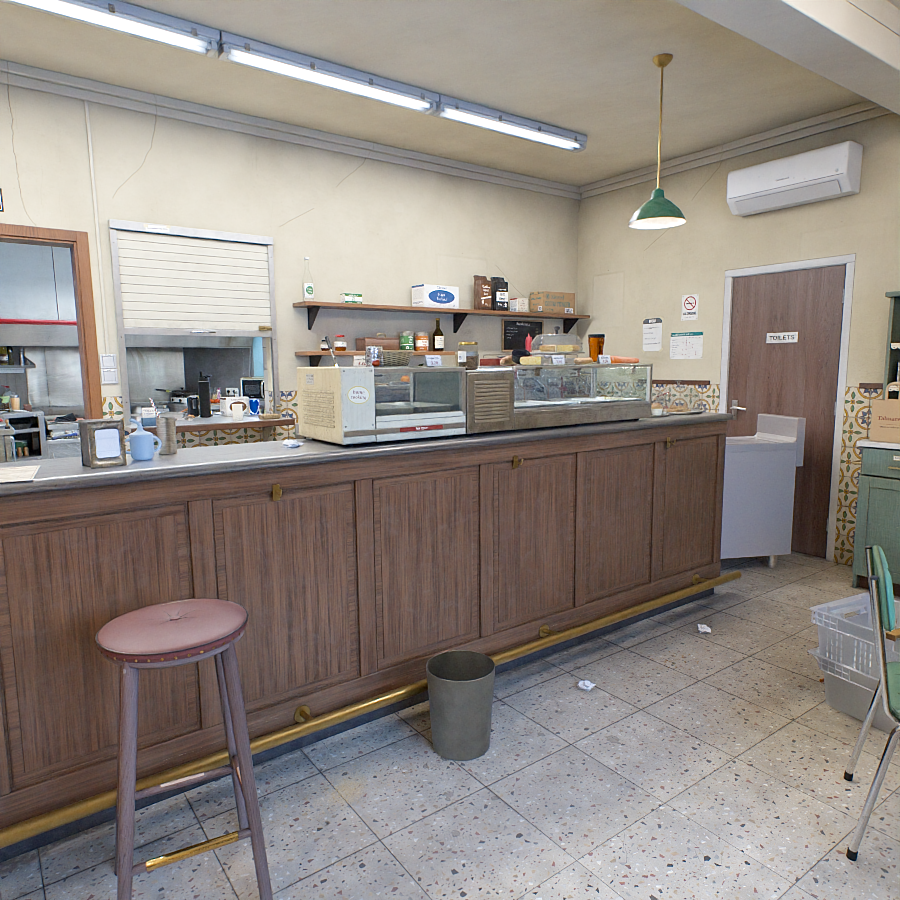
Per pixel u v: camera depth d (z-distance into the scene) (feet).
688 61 11.530
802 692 9.088
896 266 13.408
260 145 14.160
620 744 7.881
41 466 6.610
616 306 19.116
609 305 19.317
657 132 15.055
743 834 6.393
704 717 8.464
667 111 13.804
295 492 7.420
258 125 13.919
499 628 9.501
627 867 5.985
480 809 6.763
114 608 6.421
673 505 11.706
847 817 6.628
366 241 15.868
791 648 10.465
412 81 12.198
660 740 7.960
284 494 7.345
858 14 9.276
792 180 14.249
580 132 14.986
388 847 6.251
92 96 12.190
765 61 11.583
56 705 6.214
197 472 6.615
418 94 12.460
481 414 8.951
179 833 6.477
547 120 14.221
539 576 9.875
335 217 15.335
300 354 14.803
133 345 24.228
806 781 7.186
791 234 14.999
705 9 8.341
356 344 15.861
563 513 10.046
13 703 6.014
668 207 11.324
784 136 14.853
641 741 7.941
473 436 8.924
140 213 12.929
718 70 11.905
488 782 7.192
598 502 10.501
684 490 11.858
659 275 17.867
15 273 21.637
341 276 15.574
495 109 13.574
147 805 6.871
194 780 6.113
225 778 7.316
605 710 8.645
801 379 15.142
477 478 8.967
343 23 10.123
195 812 6.773
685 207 17.072
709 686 9.263
